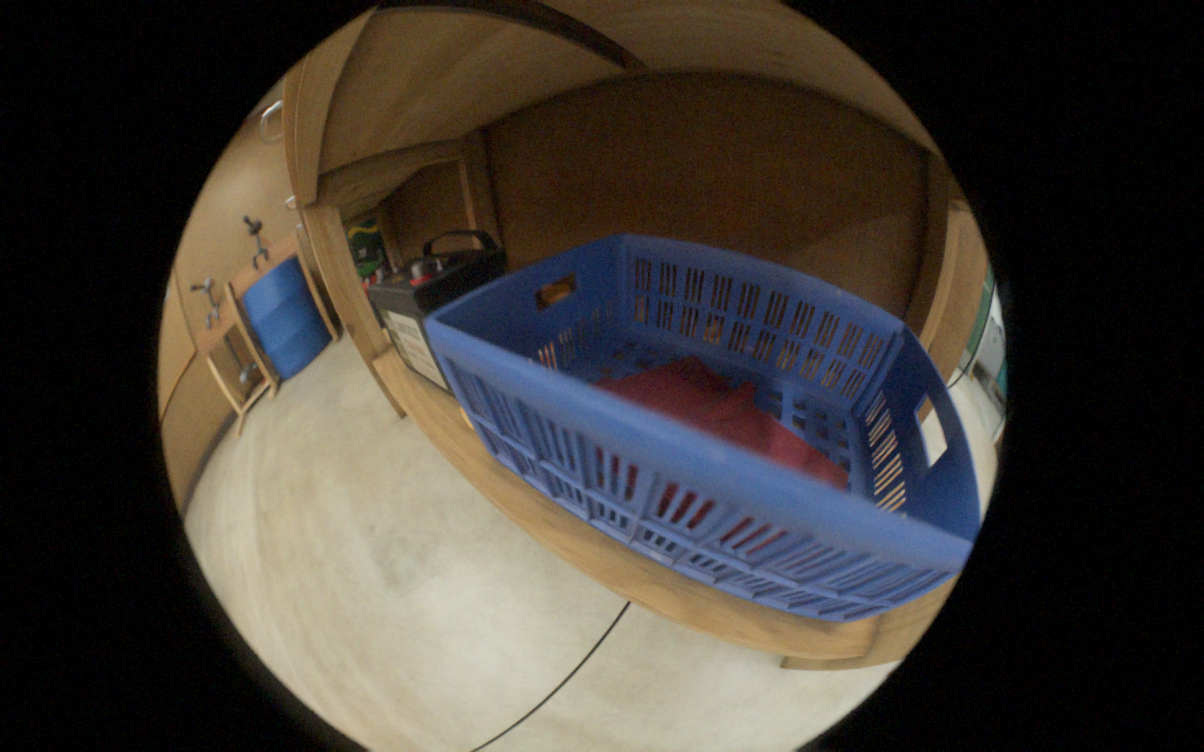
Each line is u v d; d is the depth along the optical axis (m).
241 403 0.781
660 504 0.246
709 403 0.340
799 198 0.273
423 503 0.481
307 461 0.543
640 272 0.420
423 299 0.281
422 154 0.424
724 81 0.194
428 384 0.451
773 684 0.123
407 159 0.400
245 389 0.818
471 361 0.163
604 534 0.240
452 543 0.415
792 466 0.247
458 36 0.067
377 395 0.786
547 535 0.243
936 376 0.085
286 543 0.298
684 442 0.090
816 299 0.257
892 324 0.176
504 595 0.343
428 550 0.398
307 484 0.474
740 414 0.316
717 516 0.113
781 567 0.104
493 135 0.520
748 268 0.304
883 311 0.182
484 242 0.350
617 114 0.353
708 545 0.138
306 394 0.848
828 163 0.188
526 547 0.416
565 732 0.129
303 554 0.300
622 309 0.472
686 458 0.092
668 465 0.101
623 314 0.478
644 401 0.357
